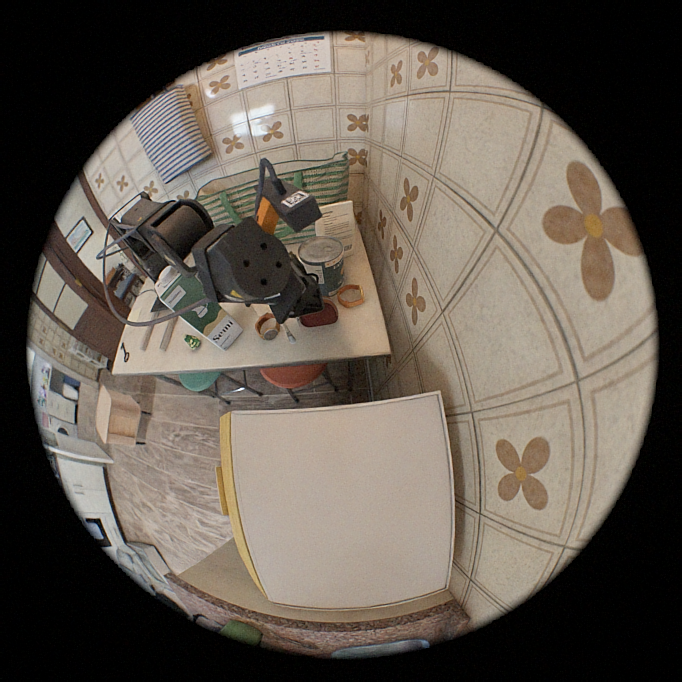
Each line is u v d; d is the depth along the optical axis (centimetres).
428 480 17.5
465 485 18.3
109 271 111.4
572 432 5.4
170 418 99.7
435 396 21.8
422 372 35.1
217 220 40.5
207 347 40.7
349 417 21.2
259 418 21.2
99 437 75.5
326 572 11.9
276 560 12.5
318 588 10.2
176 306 23.4
